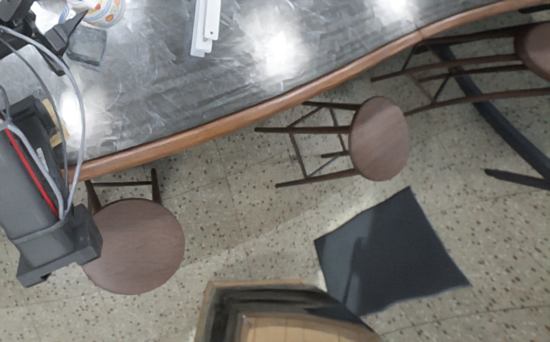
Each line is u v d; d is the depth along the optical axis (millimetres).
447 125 1661
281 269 1467
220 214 1585
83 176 680
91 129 710
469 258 1455
